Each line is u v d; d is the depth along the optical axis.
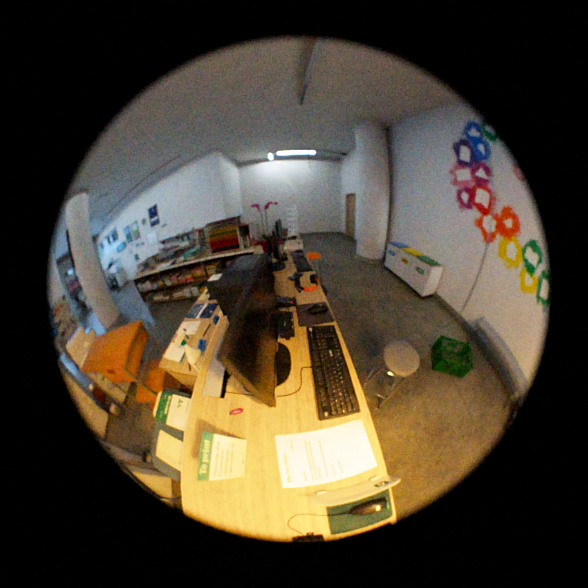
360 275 3.176
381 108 1.054
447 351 1.177
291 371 0.535
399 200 2.765
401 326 1.773
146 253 4.243
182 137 1.432
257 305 0.360
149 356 0.686
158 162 1.847
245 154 4.062
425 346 1.382
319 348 0.597
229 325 0.225
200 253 2.435
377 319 1.969
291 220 5.276
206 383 0.459
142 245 3.986
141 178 1.968
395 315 1.983
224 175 3.773
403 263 2.677
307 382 0.489
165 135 0.969
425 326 1.665
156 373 0.780
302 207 6.521
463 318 1.432
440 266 1.869
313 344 0.615
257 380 0.258
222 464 0.139
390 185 2.884
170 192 3.282
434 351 1.226
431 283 2.052
